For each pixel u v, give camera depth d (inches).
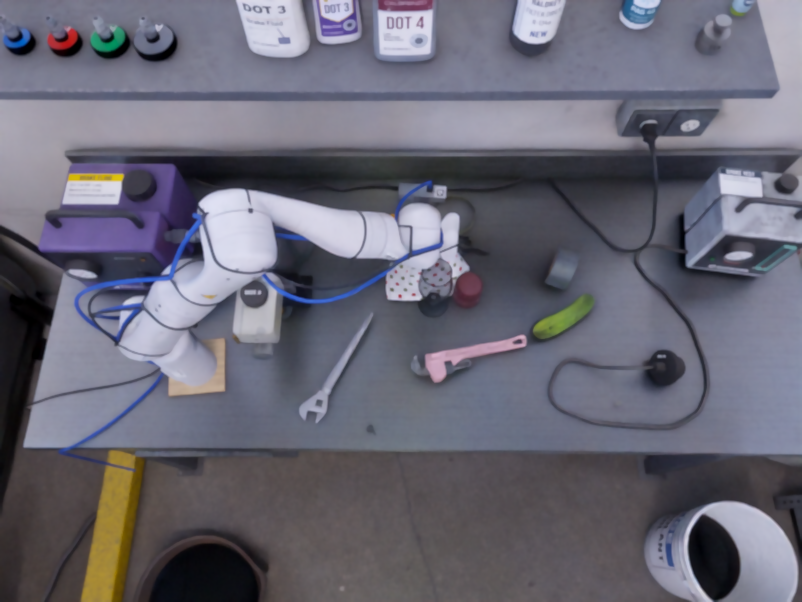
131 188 50.63
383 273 36.60
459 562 80.55
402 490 83.97
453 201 60.02
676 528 71.35
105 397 53.33
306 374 53.81
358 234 34.18
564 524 82.08
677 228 58.54
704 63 38.81
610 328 54.95
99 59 39.68
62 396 53.43
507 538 81.54
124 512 79.85
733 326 54.85
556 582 79.52
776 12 43.21
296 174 60.49
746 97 38.73
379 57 38.87
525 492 83.64
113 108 53.50
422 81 38.67
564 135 56.36
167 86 38.81
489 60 39.20
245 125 55.45
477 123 54.82
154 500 84.01
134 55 39.76
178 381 53.39
